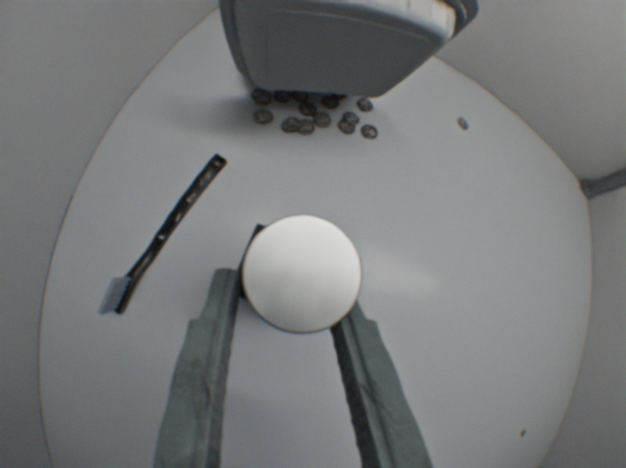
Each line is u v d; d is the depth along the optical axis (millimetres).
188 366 59
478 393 256
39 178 152
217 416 52
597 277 363
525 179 363
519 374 274
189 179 253
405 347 254
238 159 268
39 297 173
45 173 159
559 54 210
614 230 323
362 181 288
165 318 218
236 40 168
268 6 105
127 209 232
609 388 175
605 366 225
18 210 128
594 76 180
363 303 258
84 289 202
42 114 125
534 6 163
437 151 323
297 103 298
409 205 293
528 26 208
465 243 298
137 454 163
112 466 143
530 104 365
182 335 218
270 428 210
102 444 152
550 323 309
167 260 231
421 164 311
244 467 190
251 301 72
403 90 340
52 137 153
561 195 396
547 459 226
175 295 225
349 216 276
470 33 299
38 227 165
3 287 108
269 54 163
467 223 306
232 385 215
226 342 76
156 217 238
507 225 324
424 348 258
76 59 134
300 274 76
